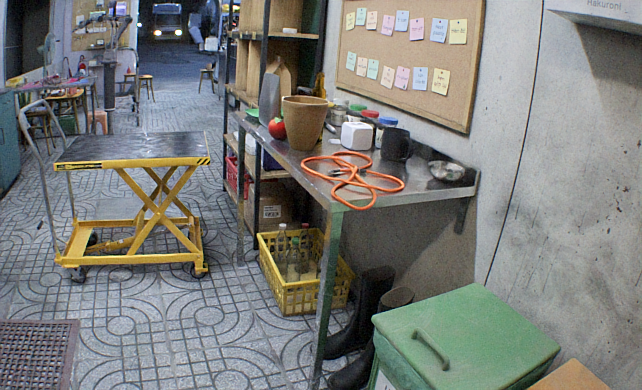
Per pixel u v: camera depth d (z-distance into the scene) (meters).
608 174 0.694
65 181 2.845
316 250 2.120
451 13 1.097
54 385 1.097
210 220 2.498
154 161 1.599
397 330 0.821
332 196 0.941
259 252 2.195
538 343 0.763
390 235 1.545
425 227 1.340
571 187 0.795
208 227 2.408
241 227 1.952
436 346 0.726
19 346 1.214
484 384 0.659
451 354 0.747
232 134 2.799
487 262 1.071
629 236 0.644
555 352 0.732
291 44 2.160
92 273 1.797
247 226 2.291
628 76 0.614
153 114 5.295
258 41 2.082
